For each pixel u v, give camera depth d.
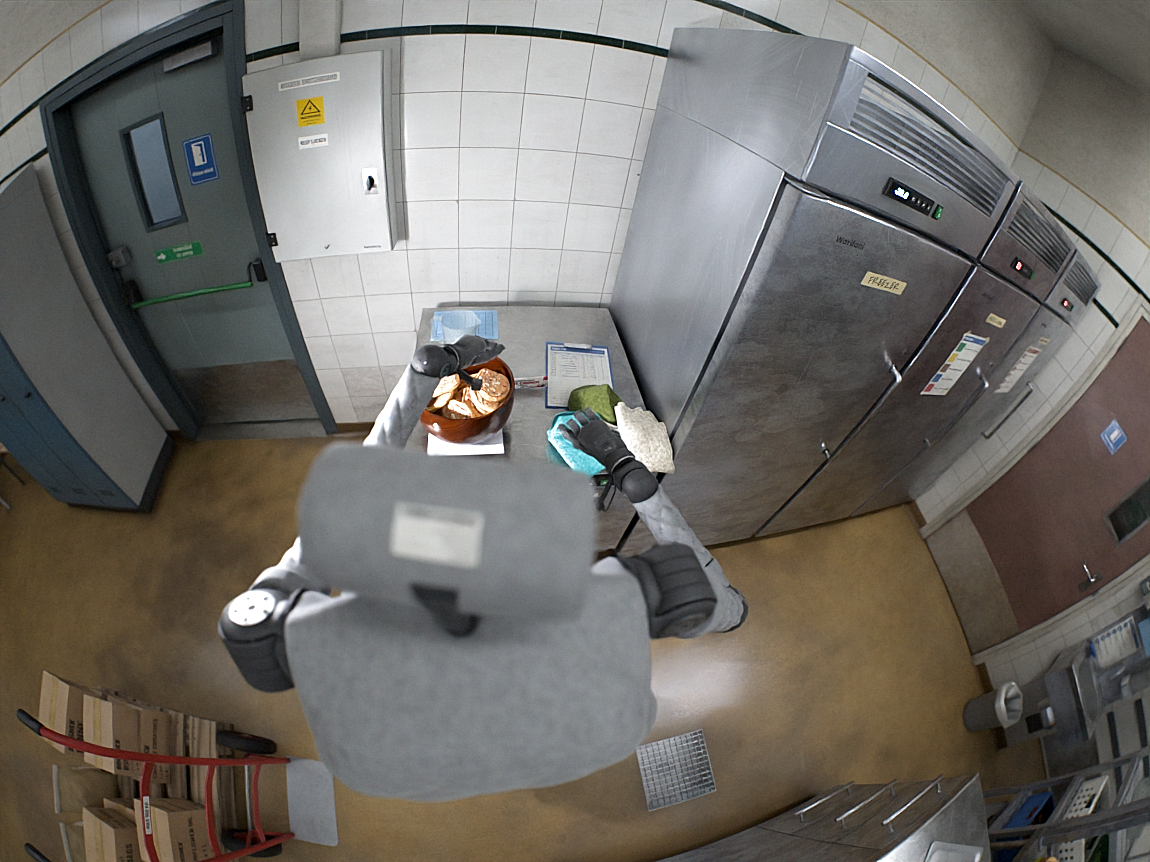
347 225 1.180
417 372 0.729
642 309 1.392
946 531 2.015
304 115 0.856
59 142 0.493
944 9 0.670
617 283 1.633
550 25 0.899
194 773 0.785
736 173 0.781
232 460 1.893
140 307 1.269
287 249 1.178
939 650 1.674
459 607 0.259
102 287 1.049
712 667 1.621
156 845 0.378
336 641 0.330
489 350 0.906
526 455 1.157
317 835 0.880
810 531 2.159
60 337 0.877
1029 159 1.084
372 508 0.242
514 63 0.985
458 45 0.904
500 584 0.246
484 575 0.244
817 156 0.550
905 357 1.020
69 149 0.567
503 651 0.354
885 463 1.606
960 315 0.905
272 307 1.571
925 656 1.654
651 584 0.452
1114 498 0.866
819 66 0.468
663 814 1.172
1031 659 1.187
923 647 1.693
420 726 0.295
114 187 0.845
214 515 1.666
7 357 0.573
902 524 2.269
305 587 0.432
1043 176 1.037
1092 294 0.886
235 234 1.257
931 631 1.759
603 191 1.396
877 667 1.625
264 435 2.037
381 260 1.446
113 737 0.549
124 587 1.248
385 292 1.559
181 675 1.118
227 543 1.596
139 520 1.501
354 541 0.236
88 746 0.262
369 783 0.264
